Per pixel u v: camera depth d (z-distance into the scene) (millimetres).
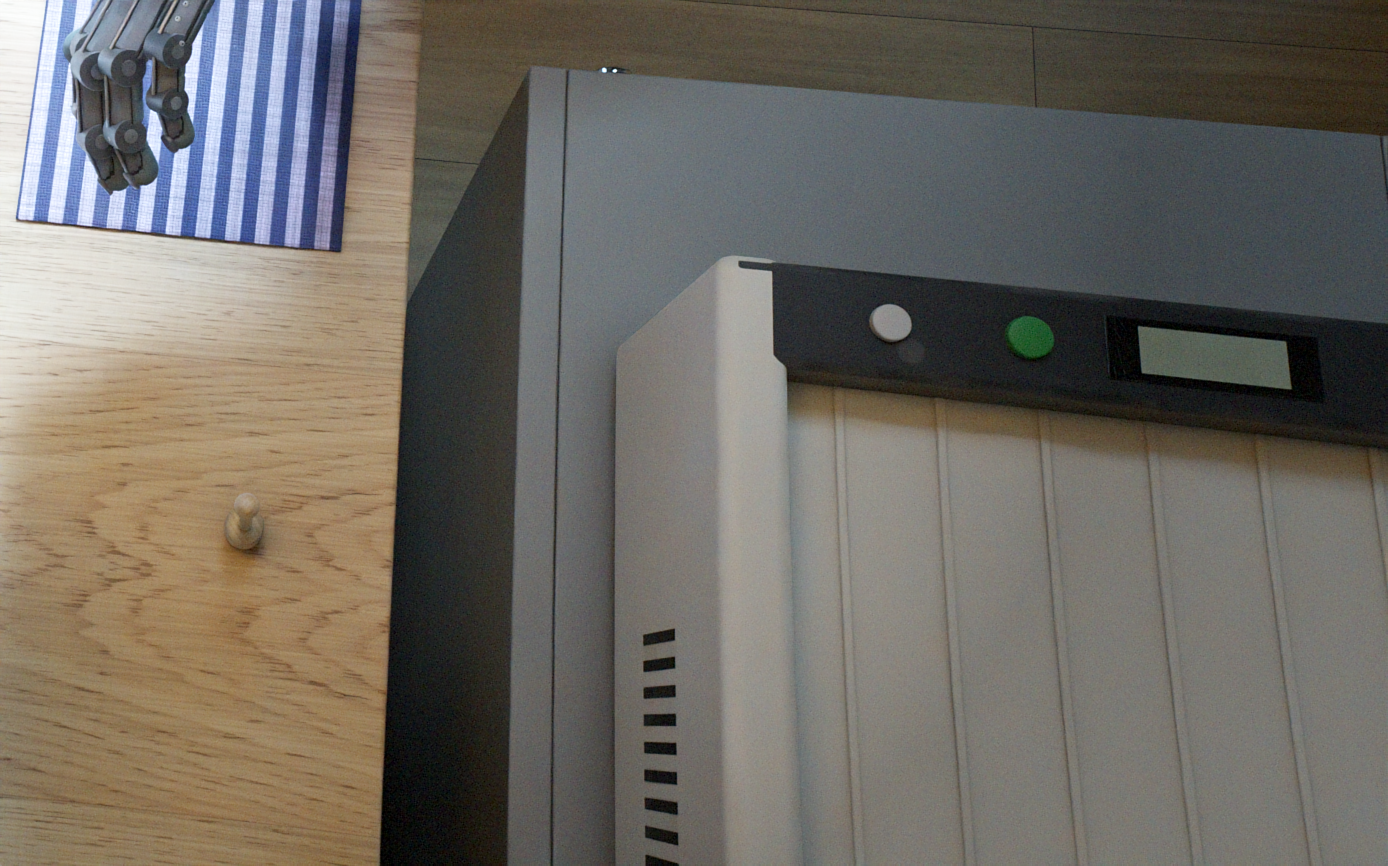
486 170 1238
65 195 1046
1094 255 1050
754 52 1843
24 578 982
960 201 1060
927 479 825
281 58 1070
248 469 998
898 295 820
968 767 790
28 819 946
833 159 1069
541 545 1003
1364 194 1059
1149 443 828
